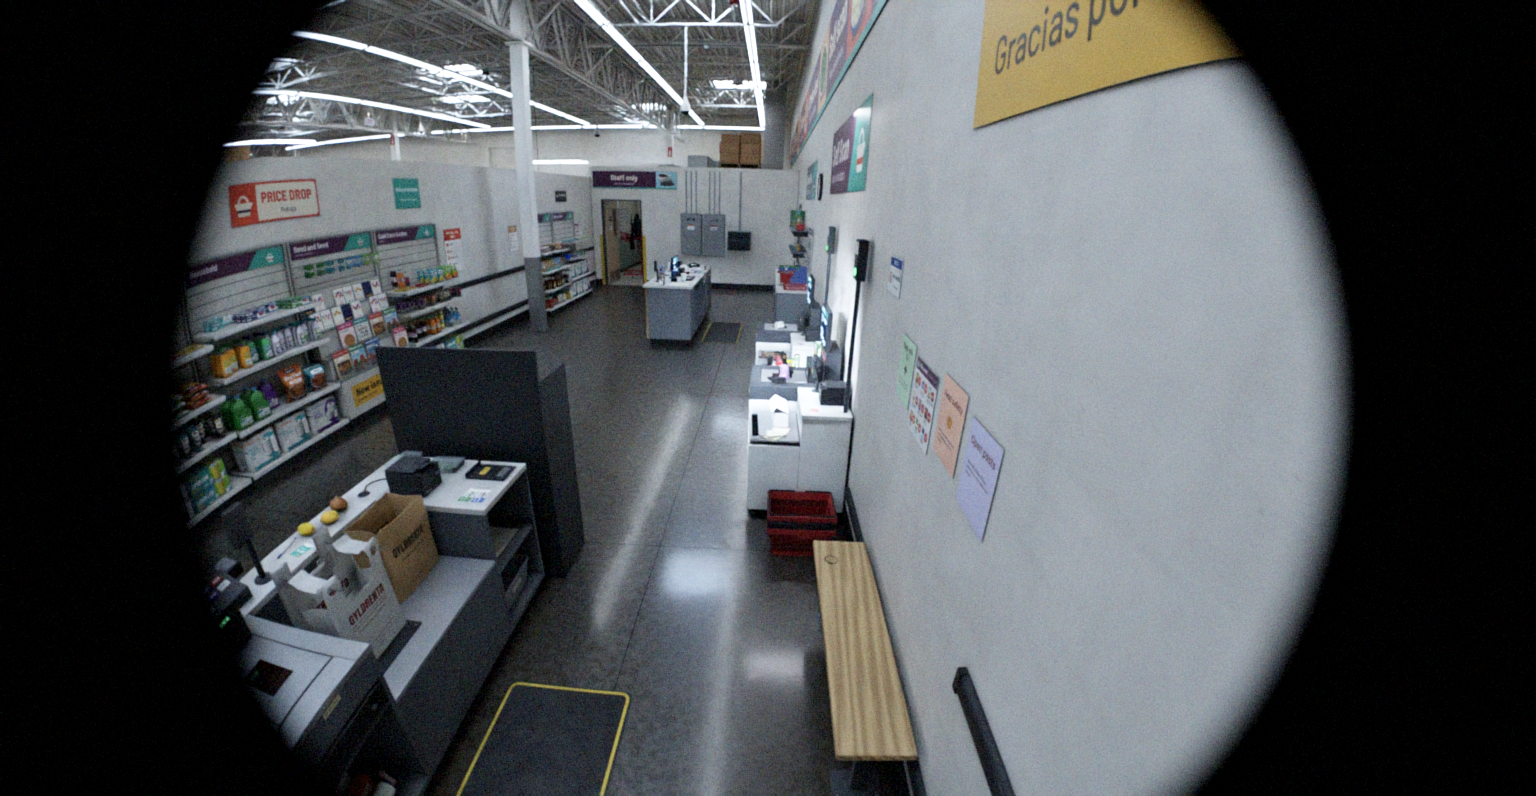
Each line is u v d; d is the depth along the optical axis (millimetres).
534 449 2697
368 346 4968
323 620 1550
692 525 3565
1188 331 671
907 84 2268
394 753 1660
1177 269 692
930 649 1696
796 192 12126
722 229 12322
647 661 2479
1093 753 790
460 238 7009
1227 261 596
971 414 1471
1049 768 916
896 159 2475
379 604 1735
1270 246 523
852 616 2235
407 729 1614
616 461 4382
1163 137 706
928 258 1930
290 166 4027
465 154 20927
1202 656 593
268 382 3854
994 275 1345
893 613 2201
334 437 4485
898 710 1791
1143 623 722
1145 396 760
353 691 1370
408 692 1642
